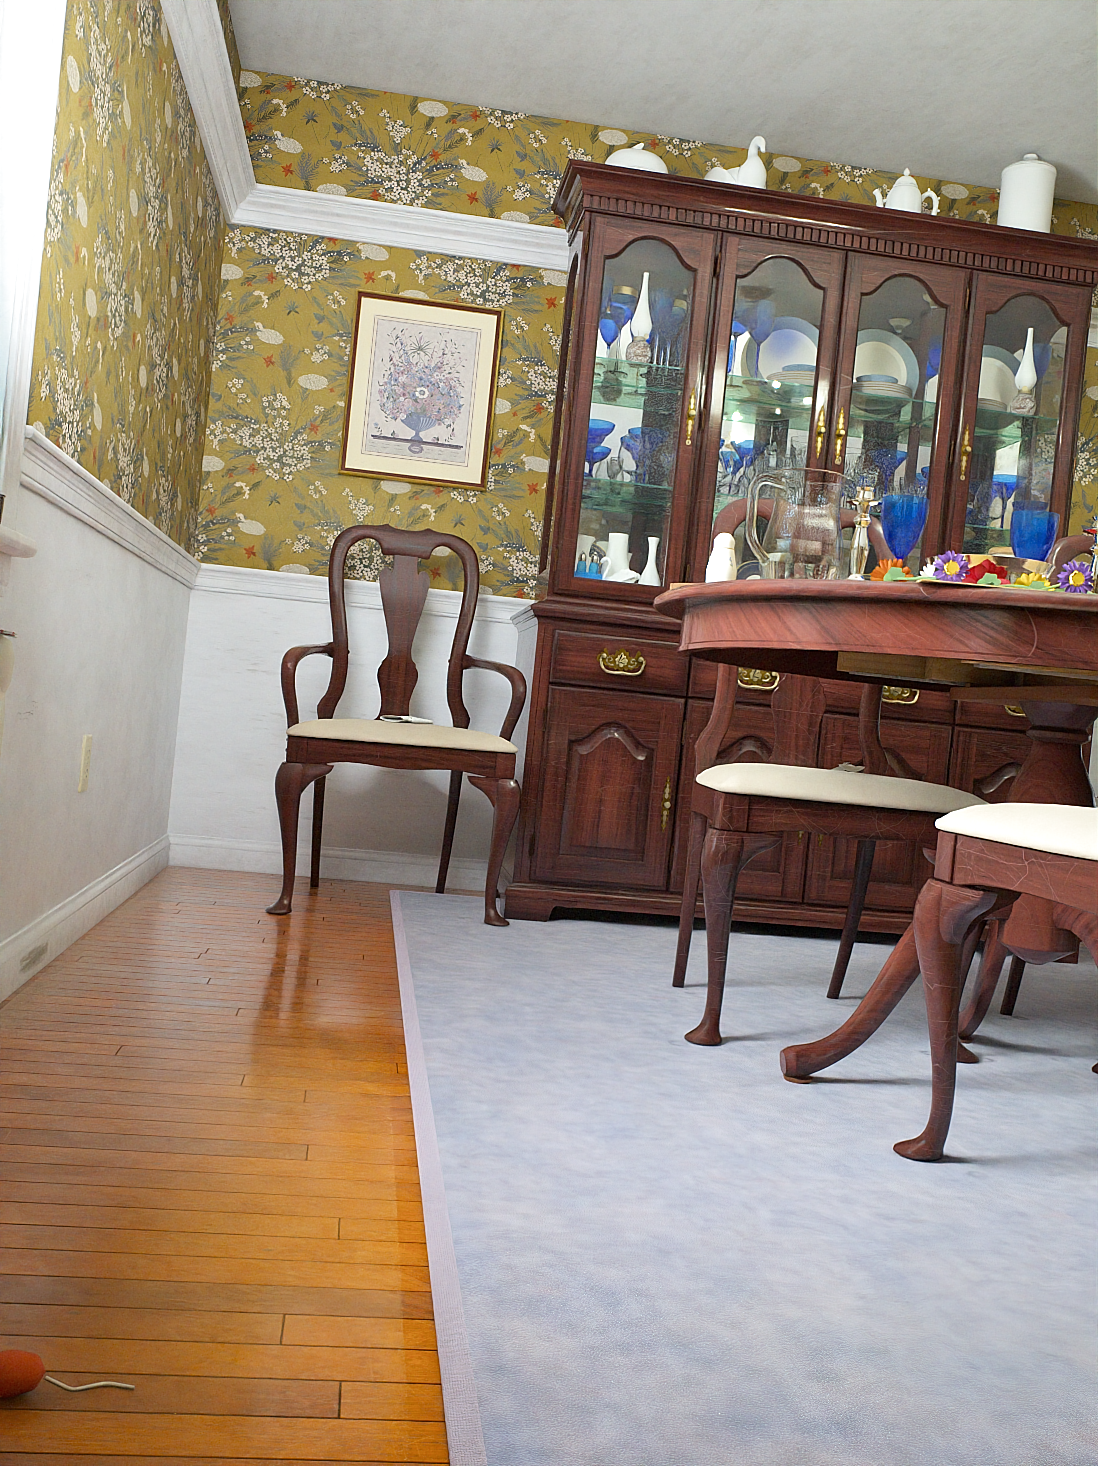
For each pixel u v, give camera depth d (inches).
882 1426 42.48
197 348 144.57
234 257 157.38
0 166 75.34
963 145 158.37
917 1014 110.45
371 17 142.35
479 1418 40.55
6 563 77.31
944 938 70.27
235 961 106.10
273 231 157.89
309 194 155.09
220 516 157.81
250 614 158.50
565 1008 99.34
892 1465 40.22
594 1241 55.28
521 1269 51.77
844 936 111.92
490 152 161.00
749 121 157.68
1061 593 66.14
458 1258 52.21
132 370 110.79
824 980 122.08
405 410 159.71
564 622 140.42
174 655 149.79
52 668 93.22
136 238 107.21
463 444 160.75
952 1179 68.10
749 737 143.02
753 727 142.62
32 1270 48.22
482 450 161.01
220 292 157.26
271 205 155.99
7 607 80.39
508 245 160.16
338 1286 49.40
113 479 107.48
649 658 141.00
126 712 123.48
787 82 147.45
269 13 143.65
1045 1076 92.84
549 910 140.39
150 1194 56.42
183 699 157.71
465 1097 73.99
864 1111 79.24
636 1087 79.53
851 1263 55.67
